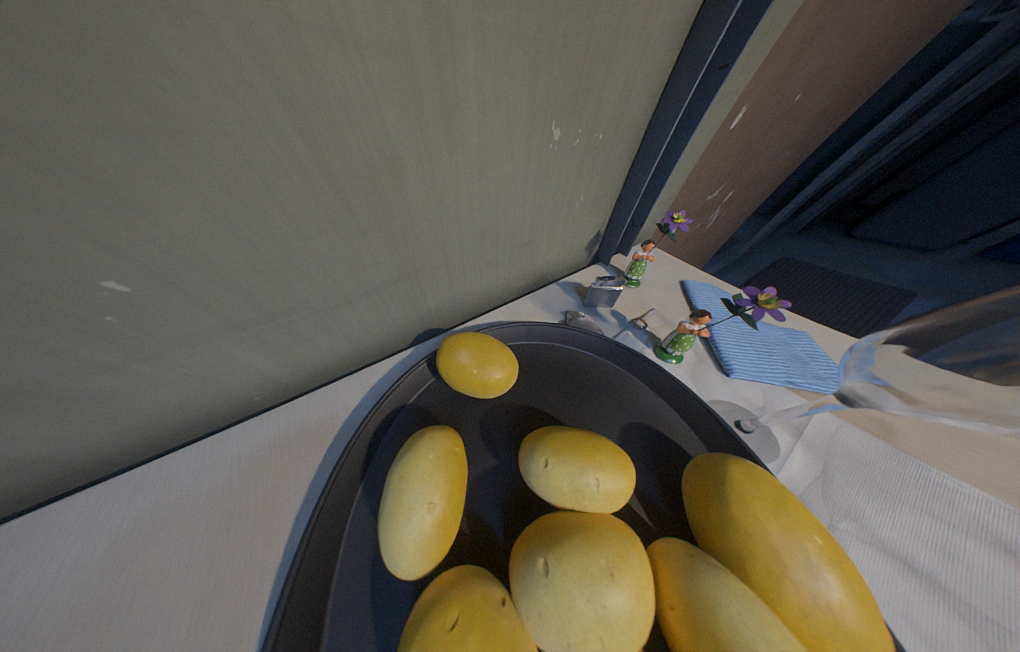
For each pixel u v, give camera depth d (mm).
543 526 152
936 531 212
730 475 170
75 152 123
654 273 408
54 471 206
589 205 327
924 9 498
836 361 304
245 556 182
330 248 187
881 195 2275
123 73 117
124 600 175
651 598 133
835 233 2086
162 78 120
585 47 199
